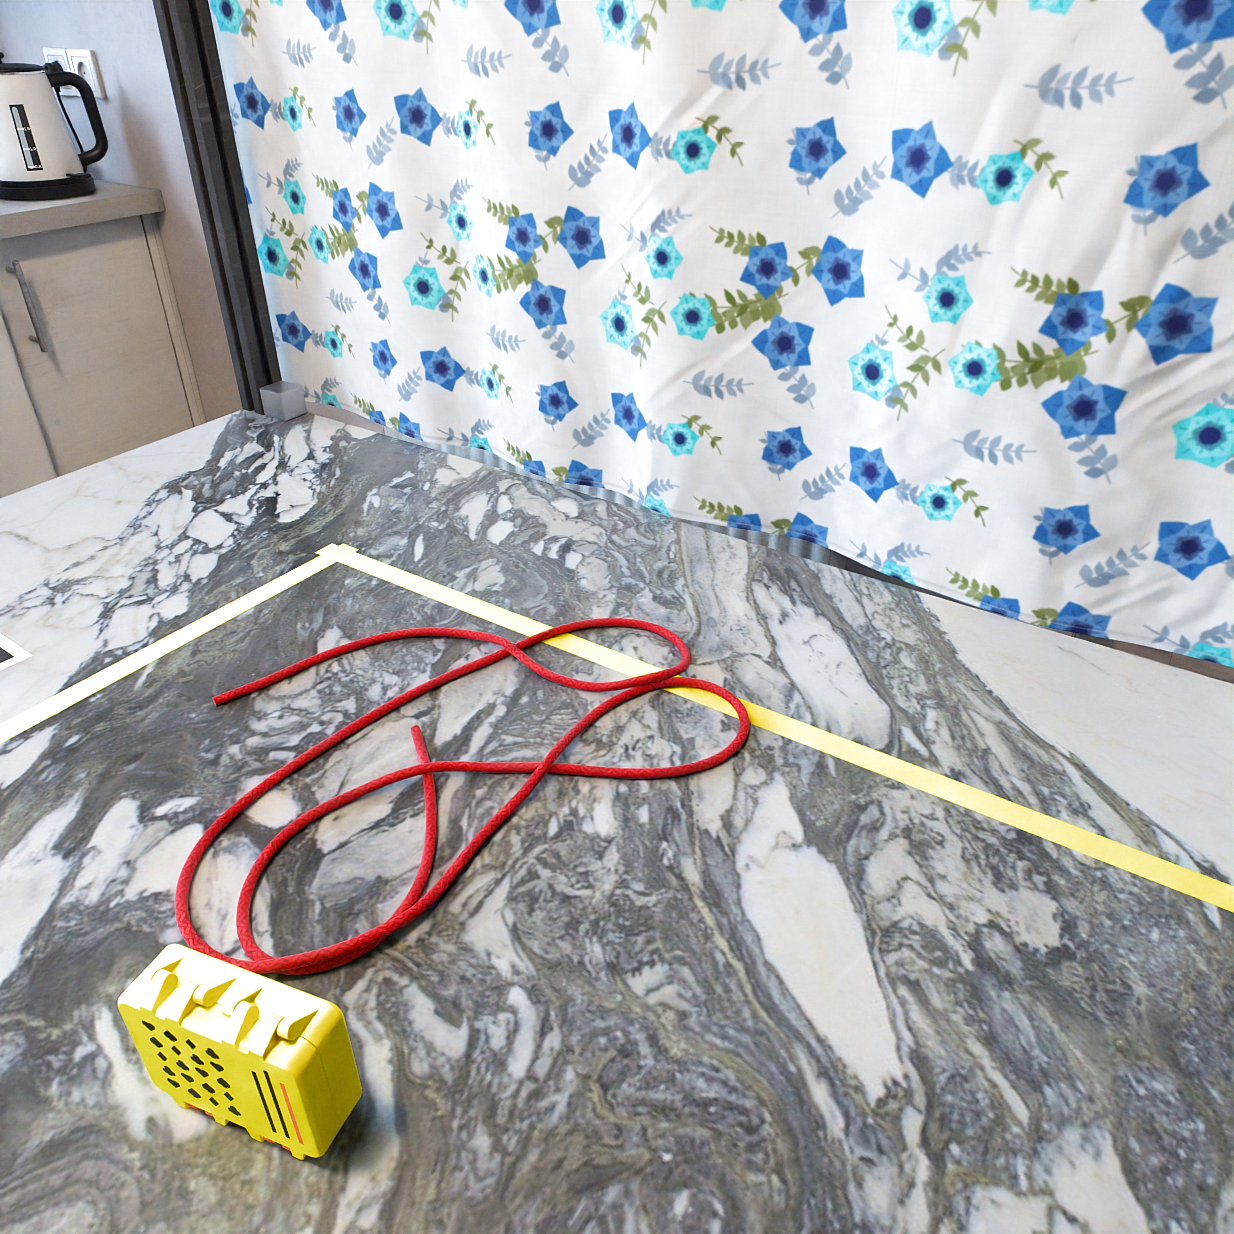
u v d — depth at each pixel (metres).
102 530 0.950
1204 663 2.102
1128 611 0.775
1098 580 0.771
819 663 0.762
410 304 1.055
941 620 0.815
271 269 1.172
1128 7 0.596
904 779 0.649
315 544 0.926
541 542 0.930
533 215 0.911
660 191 0.822
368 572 0.881
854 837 0.604
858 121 0.729
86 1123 0.451
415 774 0.638
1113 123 0.627
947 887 0.571
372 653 0.773
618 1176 0.431
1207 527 0.720
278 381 1.211
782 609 0.829
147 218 1.973
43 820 0.616
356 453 1.110
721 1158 0.437
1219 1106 0.458
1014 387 0.734
